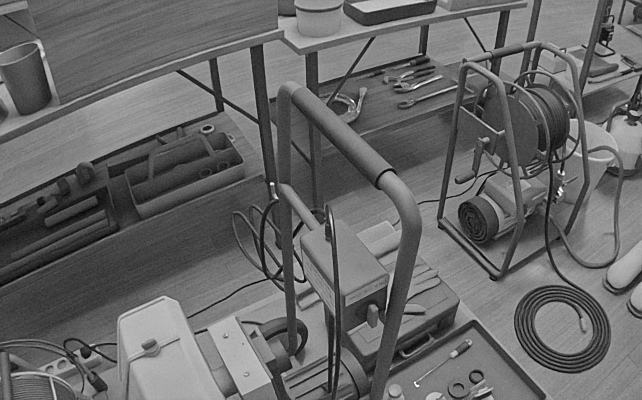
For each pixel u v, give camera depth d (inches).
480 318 58.97
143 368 25.87
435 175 77.83
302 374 42.79
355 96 73.31
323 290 25.73
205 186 54.46
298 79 98.11
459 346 55.00
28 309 54.67
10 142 82.56
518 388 51.90
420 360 54.45
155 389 25.33
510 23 126.80
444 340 55.65
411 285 55.69
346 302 23.64
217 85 65.22
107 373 49.89
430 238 68.19
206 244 65.61
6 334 51.35
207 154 60.65
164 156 56.98
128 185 52.37
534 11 86.02
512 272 64.31
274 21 43.14
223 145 61.31
